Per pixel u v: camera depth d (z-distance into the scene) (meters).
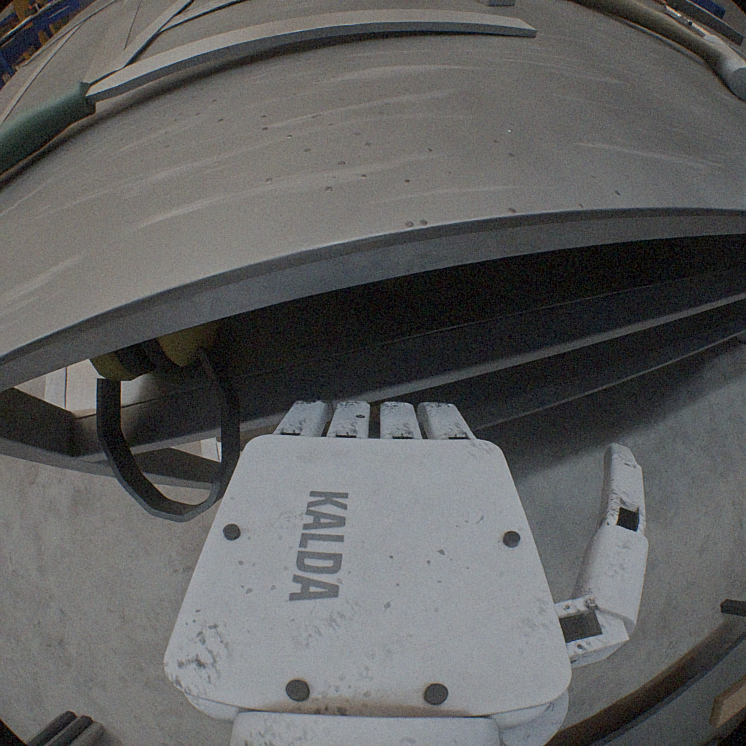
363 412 0.159
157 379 0.313
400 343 0.323
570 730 0.659
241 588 0.068
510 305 0.336
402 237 0.097
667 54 0.184
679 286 0.350
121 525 0.894
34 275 0.095
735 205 0.110
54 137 0.124
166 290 0.091
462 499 0.093
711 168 0.118
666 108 0.136
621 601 0.066
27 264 0.097
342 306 0.336
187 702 0.709
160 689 0.717
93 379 0.313
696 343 0.818
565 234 0.148
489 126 0.114
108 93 0.116
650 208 0.103
